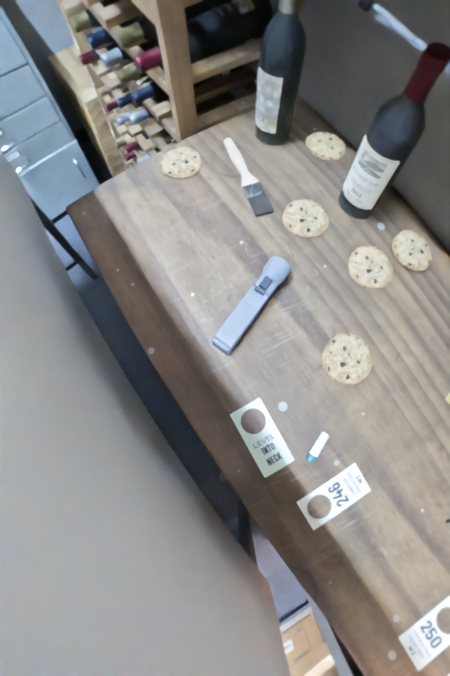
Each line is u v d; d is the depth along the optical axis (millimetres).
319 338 525
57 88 1358
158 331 528
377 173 450
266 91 490
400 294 544
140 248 561
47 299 474
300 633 1013
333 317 533
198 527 460
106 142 1368
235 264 554
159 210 579
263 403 502
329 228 572
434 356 519
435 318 534
